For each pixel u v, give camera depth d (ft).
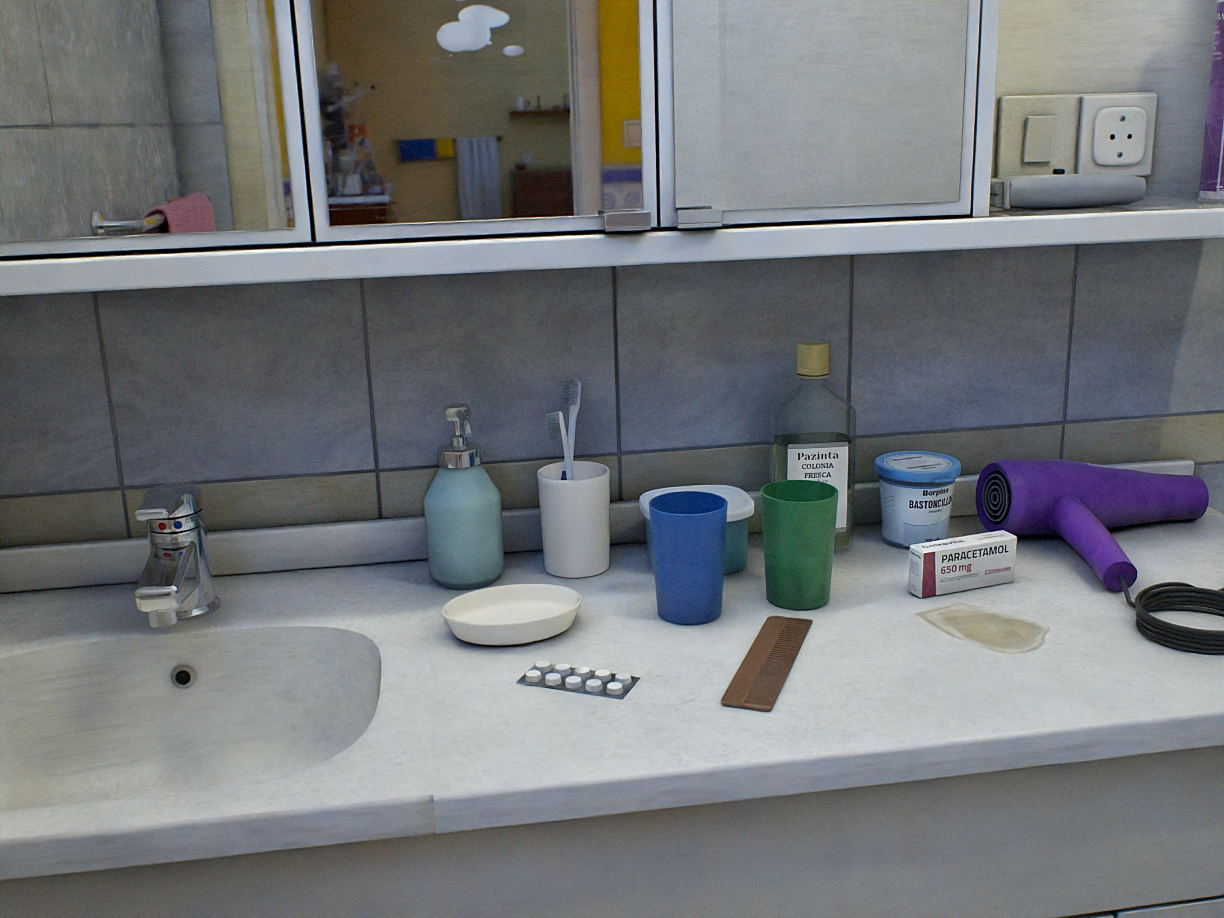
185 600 3.694
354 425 4.038
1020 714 2.978
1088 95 4.071
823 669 3.251
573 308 4.049
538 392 4.105
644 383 4.154
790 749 2.849
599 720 3.013
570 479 3.853
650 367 4.142
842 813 2.955
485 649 3.436
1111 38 4.061
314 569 4.092
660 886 2.930
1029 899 3.111
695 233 3.506
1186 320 4.406
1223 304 4.412
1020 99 4.038
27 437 3.886
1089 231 3.689
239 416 3.972
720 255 3.533
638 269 4.047
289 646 3.679
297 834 2.666
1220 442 4.560
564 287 4.025
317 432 4.026
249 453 4.009
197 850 2.639
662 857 2.909
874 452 4.353
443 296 3.972
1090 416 4.448
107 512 3.987
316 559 4.081
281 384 3.966
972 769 2.893
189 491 3.656
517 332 4.041
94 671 3.614
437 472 3.859
